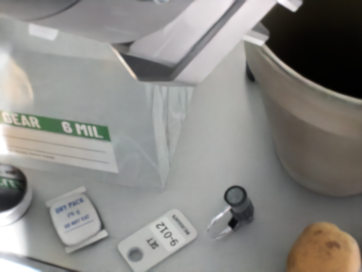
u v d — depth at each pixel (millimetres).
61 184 634
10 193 594
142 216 601
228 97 712
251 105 701
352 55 632
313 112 442
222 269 555
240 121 684
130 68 253
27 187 600
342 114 425
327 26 613
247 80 731
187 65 238
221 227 588
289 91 446
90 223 583
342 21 608
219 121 686
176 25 211
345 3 593
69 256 572
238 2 223
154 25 173
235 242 575
